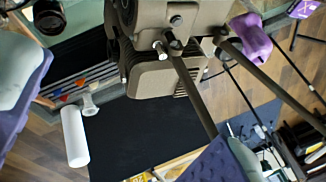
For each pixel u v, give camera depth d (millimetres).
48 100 664
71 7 801
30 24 800
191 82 295
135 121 2028
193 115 1948
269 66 2867
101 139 2018
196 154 1823
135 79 326
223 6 328
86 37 564
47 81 527
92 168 1919
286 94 314
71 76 523
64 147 2801
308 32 2608
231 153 72
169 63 326
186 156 1810
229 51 345
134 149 1920
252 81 2999
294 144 4319
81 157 658
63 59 548
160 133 1936
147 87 341
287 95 313
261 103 3527
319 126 294
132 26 295
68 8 800
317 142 4015
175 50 309
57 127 2491
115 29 333
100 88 784
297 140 4101
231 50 344
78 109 752
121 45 345
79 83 628
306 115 301
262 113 3785
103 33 559
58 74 530
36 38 814
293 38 2574
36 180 3169
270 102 3582
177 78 347
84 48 550
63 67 537
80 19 842
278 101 3641
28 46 51
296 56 2886
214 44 357
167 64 325
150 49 319
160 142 1902
